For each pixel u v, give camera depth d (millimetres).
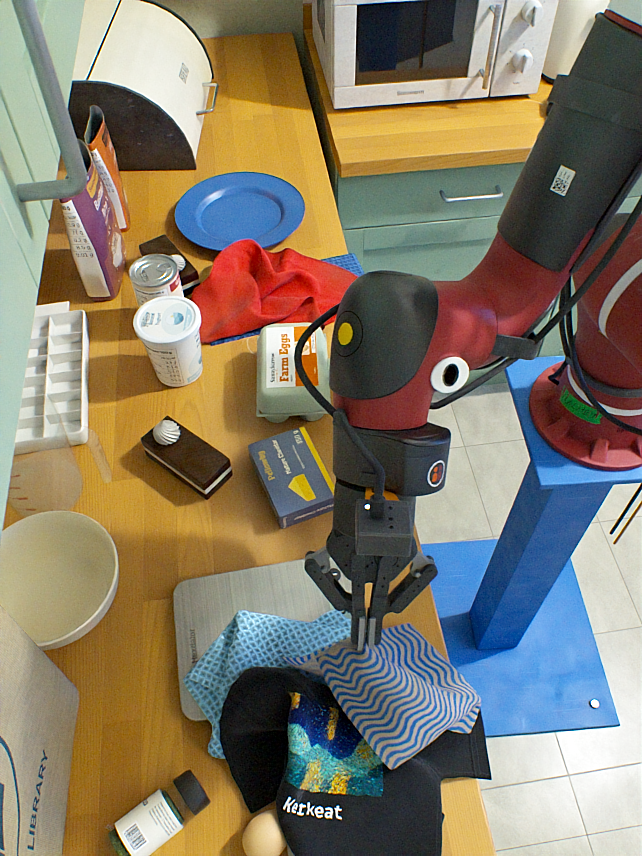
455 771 737
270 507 943
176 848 705
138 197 1361
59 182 387
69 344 1123
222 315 1145
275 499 910
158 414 1040
